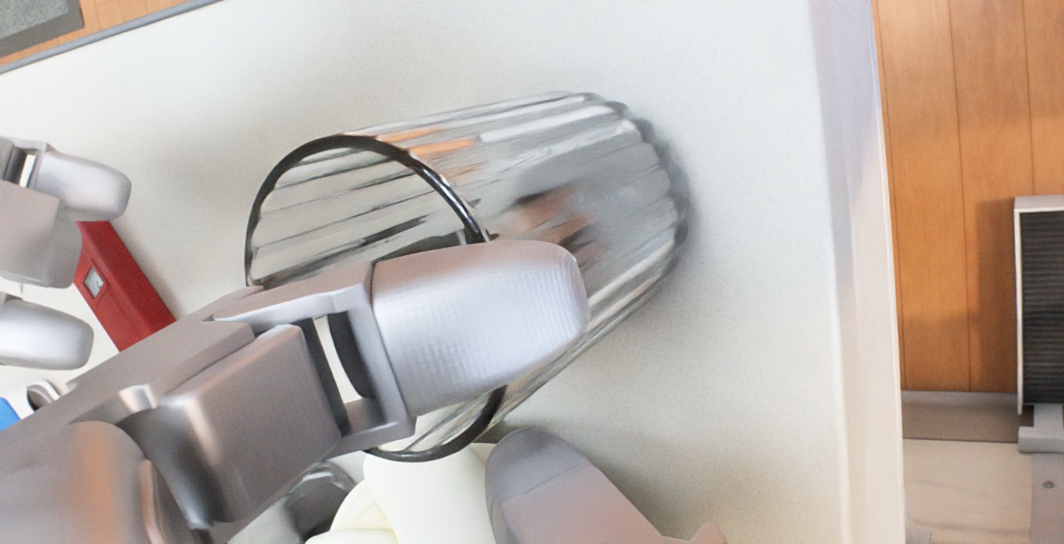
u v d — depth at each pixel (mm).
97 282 366
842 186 233
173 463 117
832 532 242
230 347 123
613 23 233
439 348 132
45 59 364
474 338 133
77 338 301
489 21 251
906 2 922
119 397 111
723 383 247
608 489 113
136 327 356
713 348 245
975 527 760
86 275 364
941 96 931
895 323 374
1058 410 903
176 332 133
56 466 87
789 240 226
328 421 130
